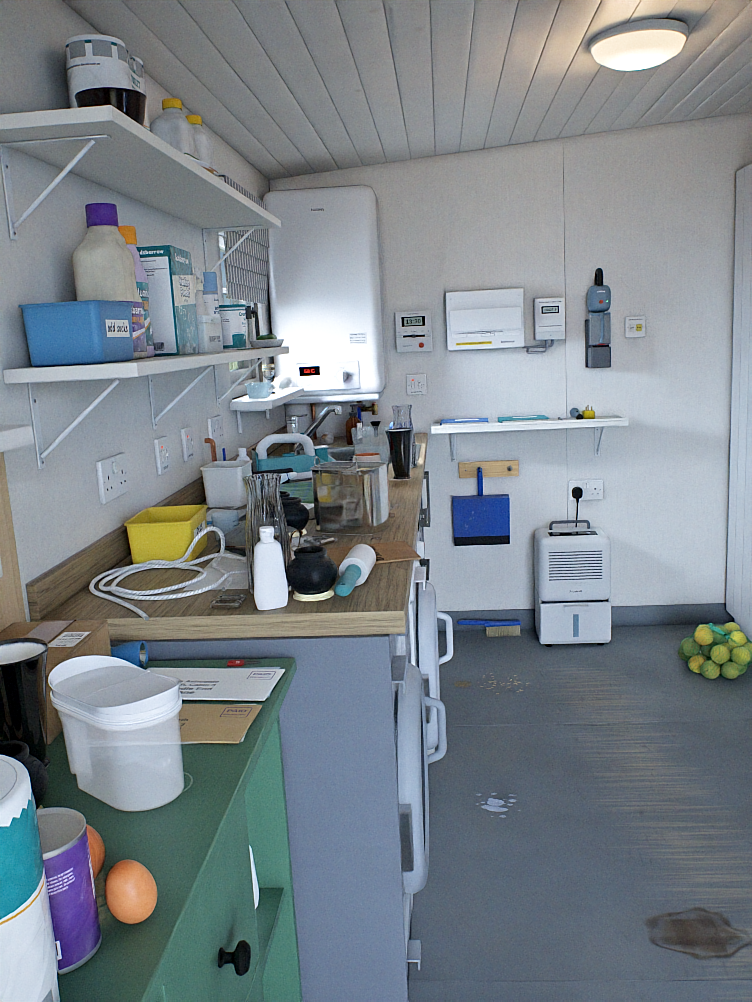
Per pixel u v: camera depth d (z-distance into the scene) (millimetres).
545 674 3417
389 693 1403
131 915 738
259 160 3239
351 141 3133
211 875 903
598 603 3635
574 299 3648
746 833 2288
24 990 597
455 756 2797
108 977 691
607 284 3627
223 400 2759
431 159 3576
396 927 1487
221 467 2294
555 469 3795
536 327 3625
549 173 3556
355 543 1851
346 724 1418
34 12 1519
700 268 3589
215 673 1312
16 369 1371
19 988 593
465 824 2406
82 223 1704
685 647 3343
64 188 1625
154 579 1648
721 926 1940
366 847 1461
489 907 2052
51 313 1376
